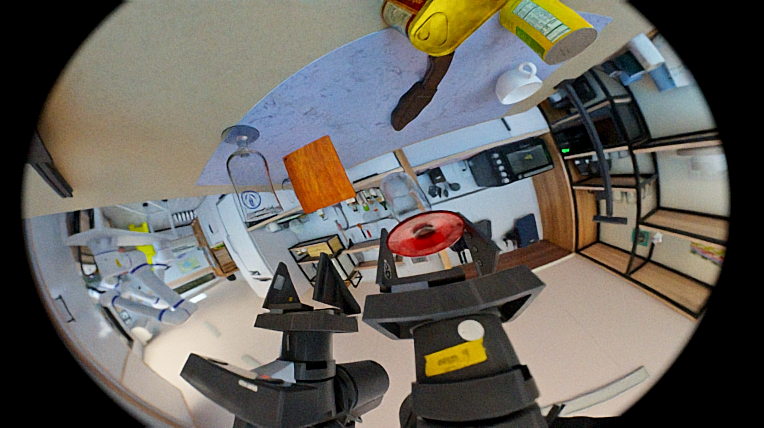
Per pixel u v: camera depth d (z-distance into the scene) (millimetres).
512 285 50
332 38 87
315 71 130
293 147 321
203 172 227
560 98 377
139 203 685
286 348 80
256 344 726
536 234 983
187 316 410
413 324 65
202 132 137
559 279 563
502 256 1113
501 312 73
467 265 1233
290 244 1616
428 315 54
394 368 464
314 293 121
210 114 118
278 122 208
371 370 95
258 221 1109
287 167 349
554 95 398
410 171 720
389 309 63
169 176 166
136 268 308
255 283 1419
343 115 262
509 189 1058
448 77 195
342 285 165
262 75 105
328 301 131
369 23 74
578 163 499
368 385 72
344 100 214
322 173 335
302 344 86
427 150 845
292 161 344
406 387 328
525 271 54
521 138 655
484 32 82
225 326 966
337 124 290
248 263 1327
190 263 2381
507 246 1069
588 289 356
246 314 1245
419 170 939
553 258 736
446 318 56
